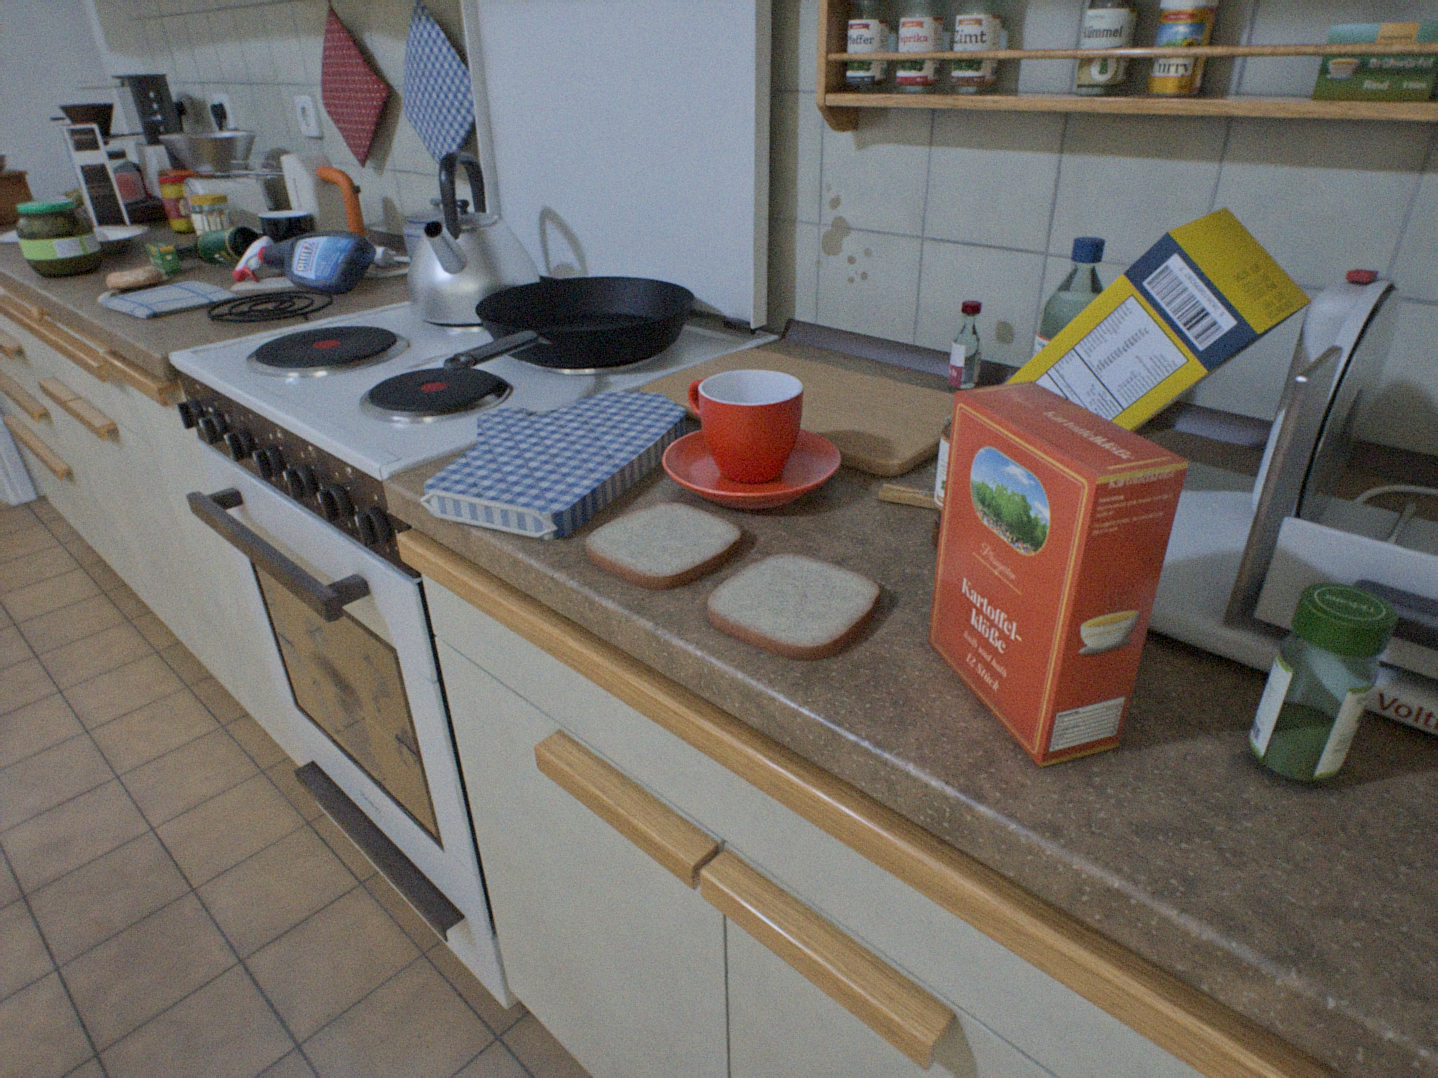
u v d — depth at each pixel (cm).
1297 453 51.3
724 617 60.6
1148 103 77.4
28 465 286.7
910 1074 63.5
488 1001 132.6
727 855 69.0
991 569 50.3
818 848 61.2
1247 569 53.0
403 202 179.5
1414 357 76.4
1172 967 41.9
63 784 174.7
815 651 57.7
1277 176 78.5
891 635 60.3
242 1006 132.8
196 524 149.7
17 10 251.3
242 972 137.8
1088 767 49.0
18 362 212.6
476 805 105.3
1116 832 45.0
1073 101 81.4
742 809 66.0
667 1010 88.8
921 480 81.5
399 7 156.9
